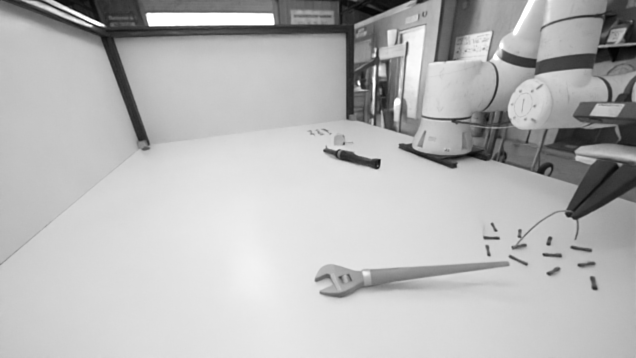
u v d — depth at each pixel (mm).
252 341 296
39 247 502
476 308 318
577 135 3524
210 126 1413
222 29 1227
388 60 6490
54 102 700
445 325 300
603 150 399
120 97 1167
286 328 309
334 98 1603
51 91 696
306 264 414
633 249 395
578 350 262
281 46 1377
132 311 345
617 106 351
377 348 280
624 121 347
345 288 346
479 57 4620
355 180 725
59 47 770
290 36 1372
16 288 397
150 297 367
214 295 364
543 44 461
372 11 8637
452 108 761
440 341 282
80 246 498
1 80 537
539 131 3534
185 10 6773
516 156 3256
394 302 335
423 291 349
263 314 330
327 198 630
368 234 480
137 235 524
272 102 1479
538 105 453
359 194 640
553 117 454
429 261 402
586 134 3428
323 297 350
